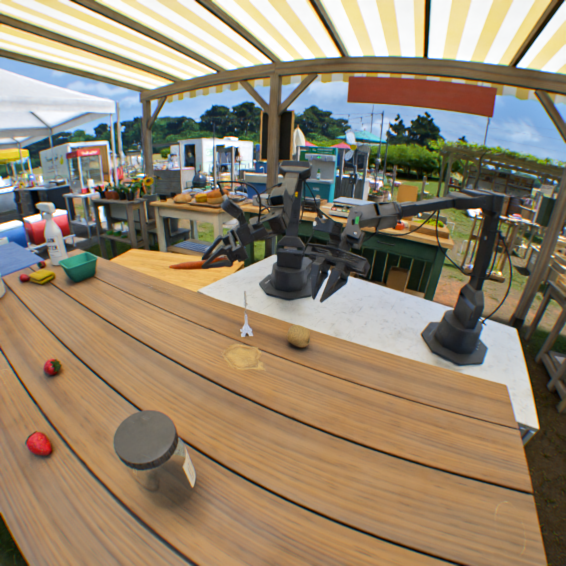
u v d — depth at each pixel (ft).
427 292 5.530
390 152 62.678
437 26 4.273
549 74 4.163
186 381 1.530
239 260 2.006
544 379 5.034
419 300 3.157
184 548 0.734
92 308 2.141
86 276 2.624
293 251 3.132
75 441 1.047
